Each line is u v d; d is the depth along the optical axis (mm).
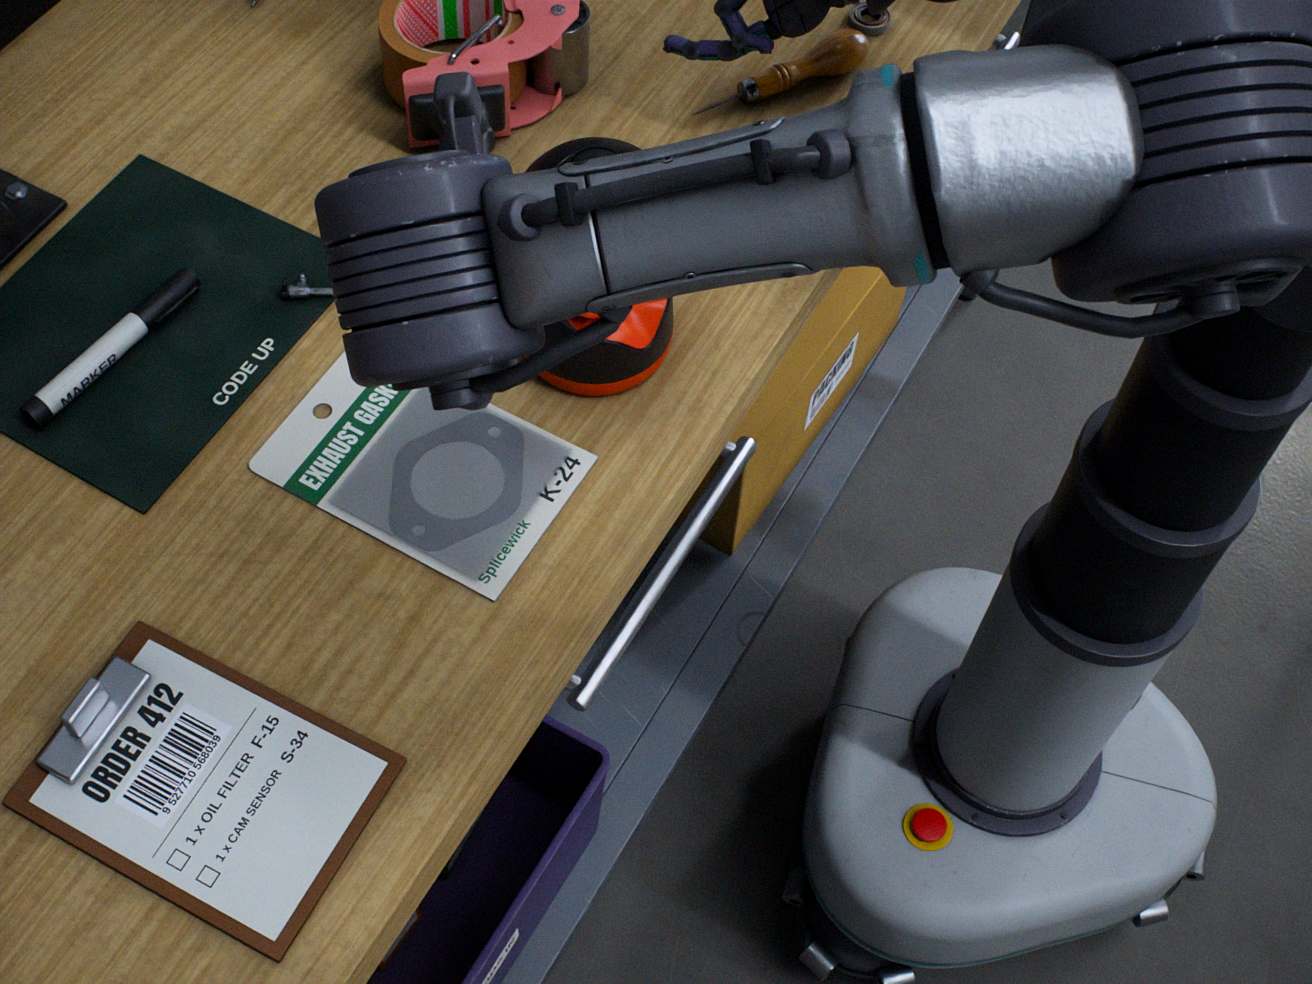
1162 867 1420
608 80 1053
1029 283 2156
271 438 877
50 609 814
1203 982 1616
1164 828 1439
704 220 410
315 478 863
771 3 938
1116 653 1152
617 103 1041
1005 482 1968
